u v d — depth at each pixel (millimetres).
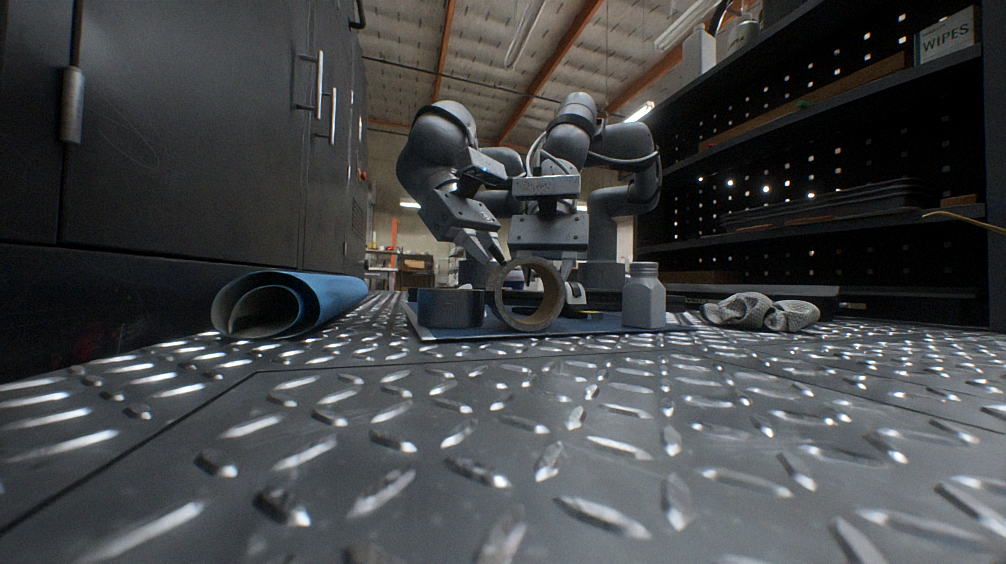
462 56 7044
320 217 862
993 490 100
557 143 520
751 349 328
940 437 134
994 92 536
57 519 79
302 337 327
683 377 213
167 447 113
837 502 93
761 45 908
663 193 1437
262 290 323
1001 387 216
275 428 130
